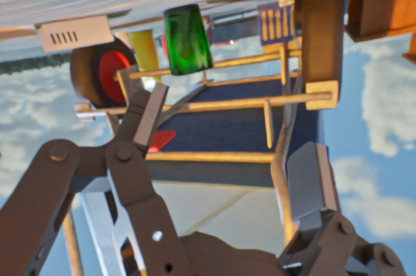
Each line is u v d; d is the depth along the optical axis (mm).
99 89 742
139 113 111
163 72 740
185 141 738
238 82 1243
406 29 722
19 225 72
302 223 127
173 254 77
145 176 92
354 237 112
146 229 78
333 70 484
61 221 93
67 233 629
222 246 91
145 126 104
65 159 85
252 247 535
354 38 768
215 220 545
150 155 649
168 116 544
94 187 98
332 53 472
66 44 338
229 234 545
